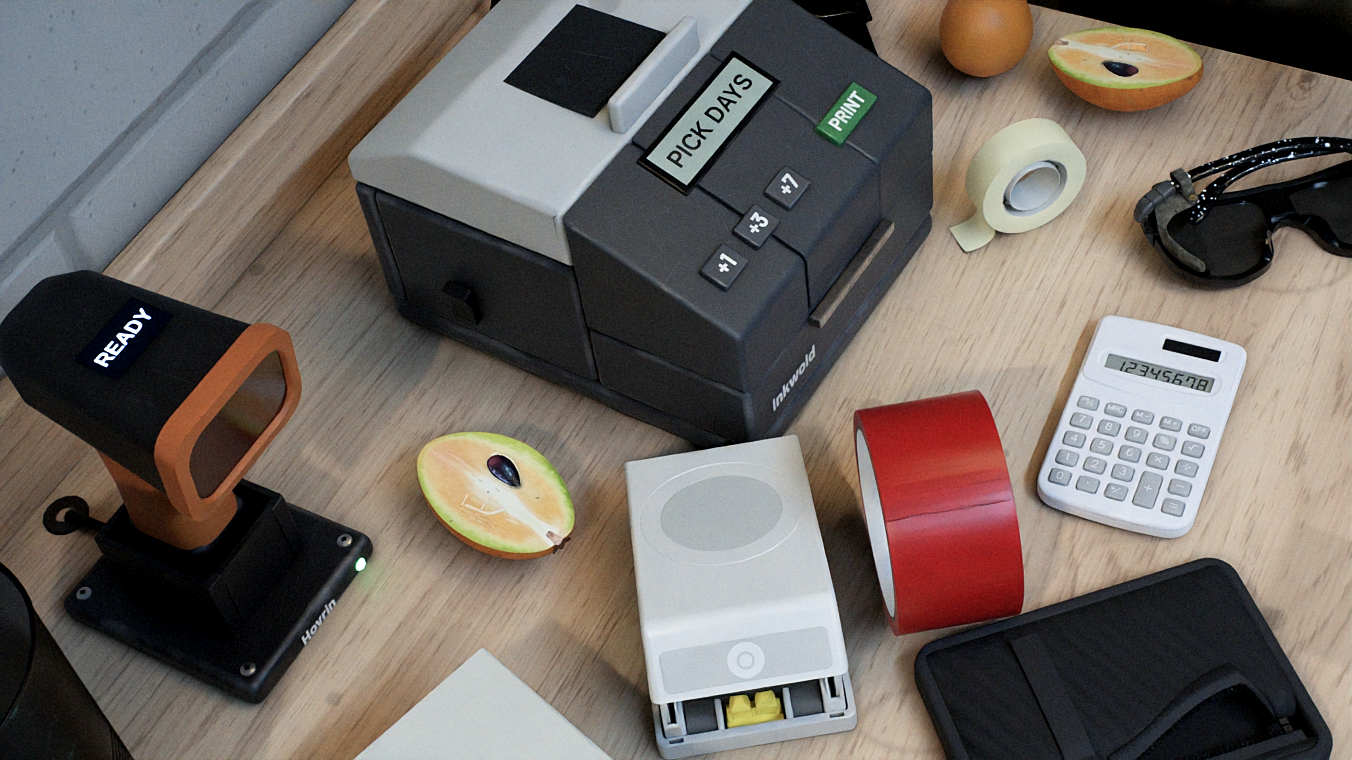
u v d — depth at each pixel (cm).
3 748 58.5
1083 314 89.7
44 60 83.7
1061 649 76.3
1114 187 94.8
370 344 93.7
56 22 83.7
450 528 82.7
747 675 73.7
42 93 84.2
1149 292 90.1
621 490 86.2
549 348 87.6
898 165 86.3
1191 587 77.6
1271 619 78.1
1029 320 89.9
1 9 80.7
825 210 82.4
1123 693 74.7
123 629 82.8
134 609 83.3
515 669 80.7
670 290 78.9
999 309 90.5
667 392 84.5
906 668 78.6
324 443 90.0
